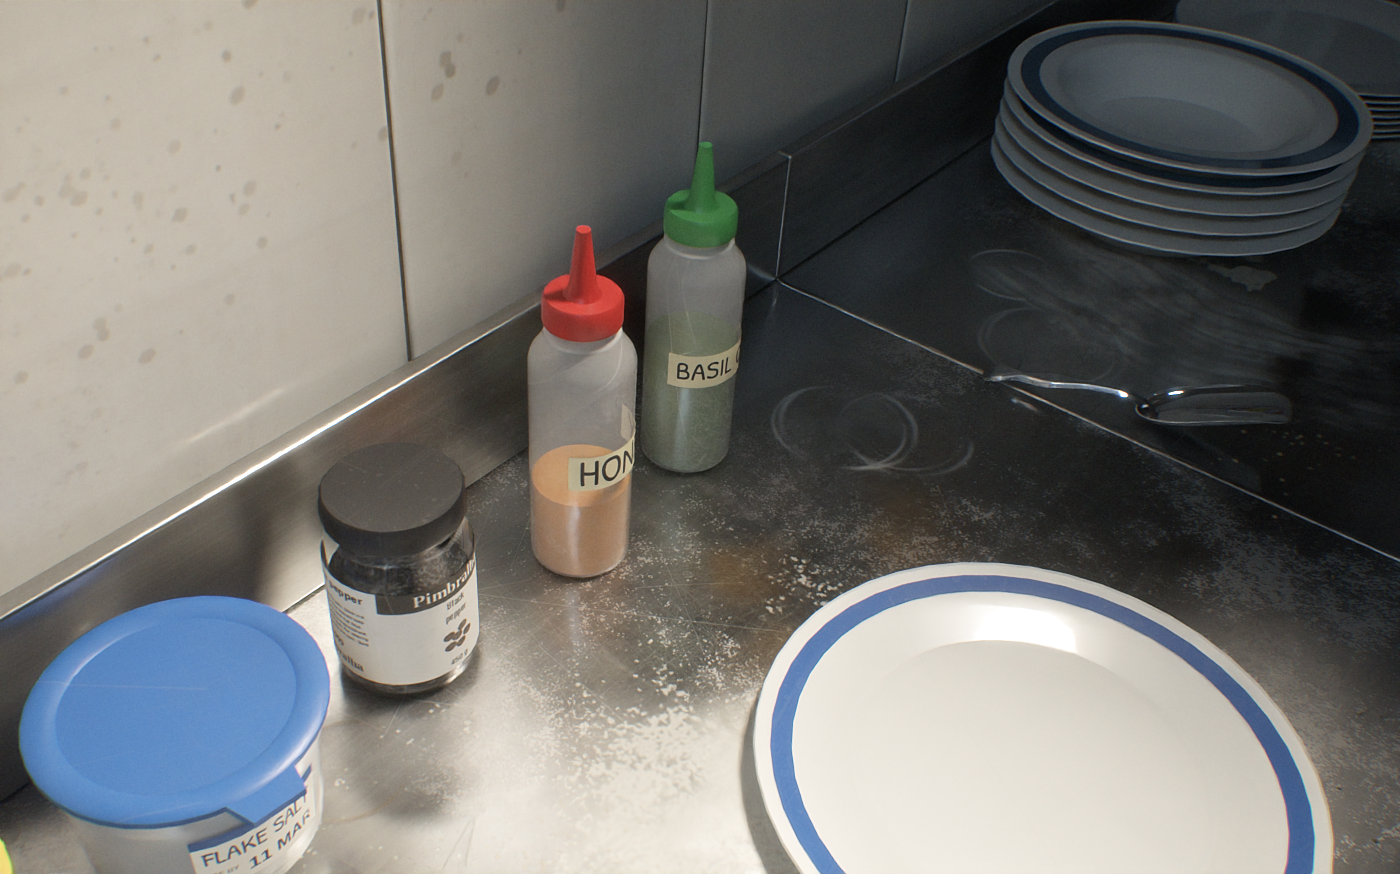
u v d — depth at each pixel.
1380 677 0.734
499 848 0.625
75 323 0.581
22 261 0.549
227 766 0.556
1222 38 1.140
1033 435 0.883
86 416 0.607
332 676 0.698
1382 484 0.863
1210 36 1.141
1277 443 0.890
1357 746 0.697
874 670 0.709
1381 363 0.968
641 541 0.788
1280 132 1.056
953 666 0.716
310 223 0.662
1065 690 0.707
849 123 0.998
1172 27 1.152
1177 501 0.840
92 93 0.542
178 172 0.590
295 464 0.687
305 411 0.716
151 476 0.651
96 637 0.604
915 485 0.839
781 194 0.962
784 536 0.797
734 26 0.875
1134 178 1.009
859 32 1.006
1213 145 1.062
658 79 0.834
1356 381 0.949
